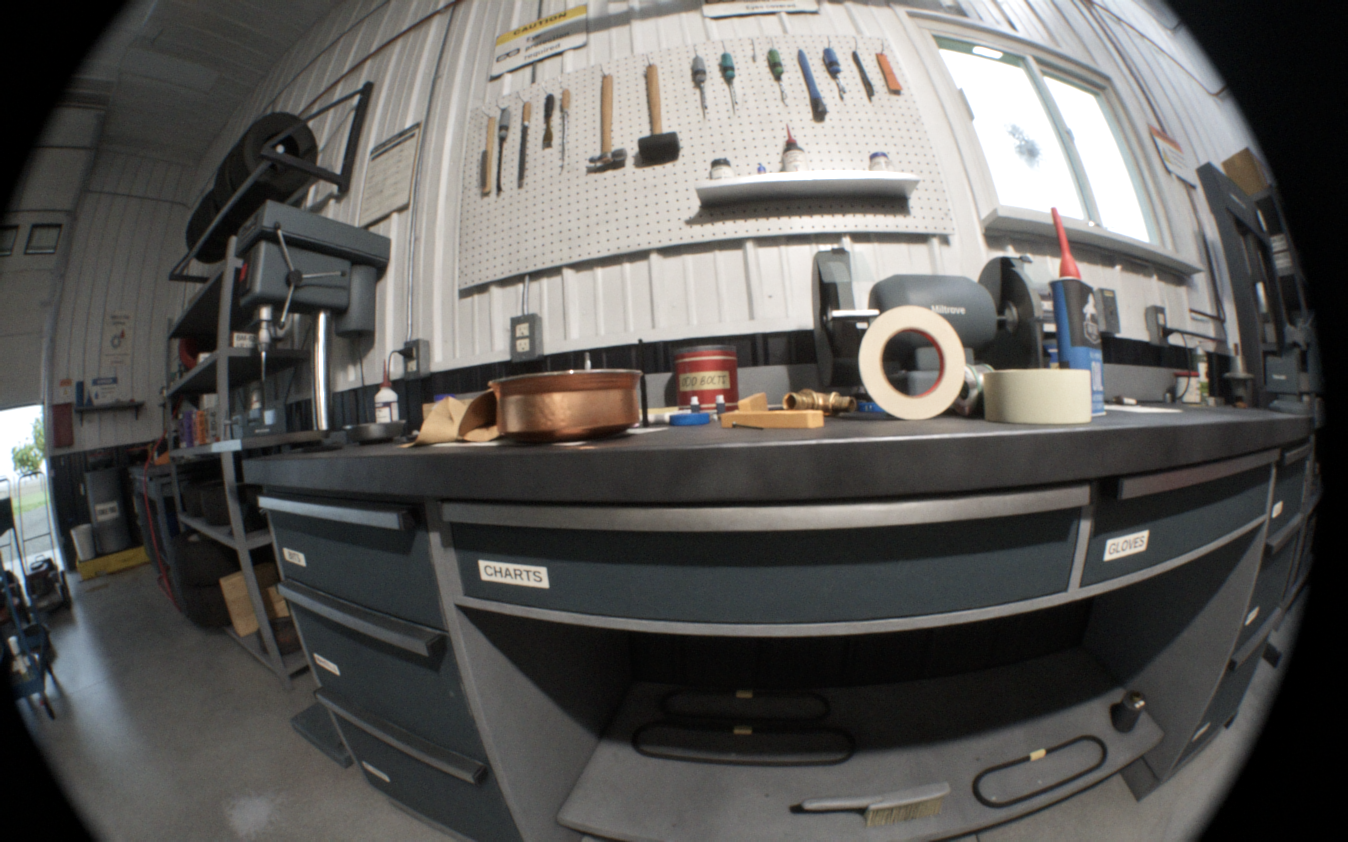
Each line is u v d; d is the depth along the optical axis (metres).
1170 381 0.535
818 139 0.797
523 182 1.008
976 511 0.269
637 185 0.928
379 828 0.582
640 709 0.927
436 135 1.123
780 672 0.991
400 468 0.405
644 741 0.806
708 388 0.796
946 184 0.750
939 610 0.307
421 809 0.576
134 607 1.087
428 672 0.482
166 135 1.378
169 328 1.207
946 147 0.732
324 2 1.251
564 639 0.710
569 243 0.989
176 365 2.094
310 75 1.386
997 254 0.738
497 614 0.531
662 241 0.928
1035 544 0.275
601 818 0.580
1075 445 0.230
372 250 1.078
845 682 0.926
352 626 0.482
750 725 0.826
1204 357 0.392
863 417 0.521
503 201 1.029
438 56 1.102
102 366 1.527
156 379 2.274
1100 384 0.313
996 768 0.462
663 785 0.665
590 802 0.622
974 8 0.559
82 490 1.264
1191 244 0.410
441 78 1.103
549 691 0.637
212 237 1.180
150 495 1.271
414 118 1.147
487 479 0.373
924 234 0.791
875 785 0.558
